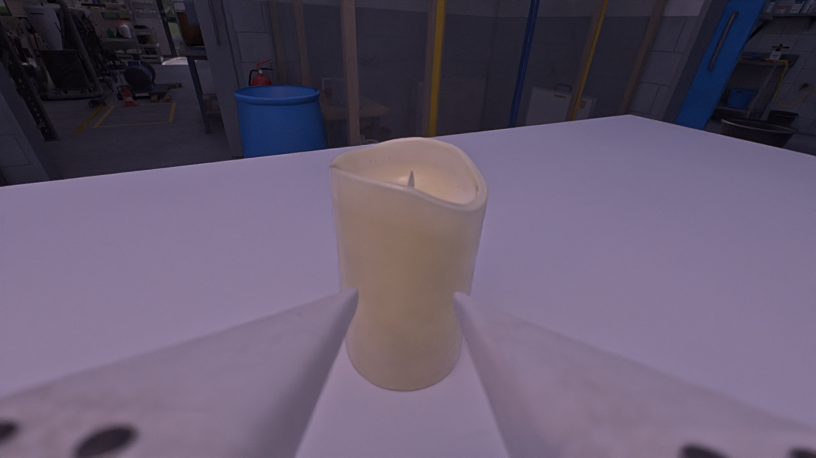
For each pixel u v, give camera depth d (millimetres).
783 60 4540
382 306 156
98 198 372
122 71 6912
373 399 184
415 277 145
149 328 220
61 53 4629
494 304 251
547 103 2792
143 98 5010
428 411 179
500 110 3600
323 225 341
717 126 4838
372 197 128
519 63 3249
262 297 248
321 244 311
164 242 304
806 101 4542
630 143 649
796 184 491
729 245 337
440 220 132
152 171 443
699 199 432
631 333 232
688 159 575
